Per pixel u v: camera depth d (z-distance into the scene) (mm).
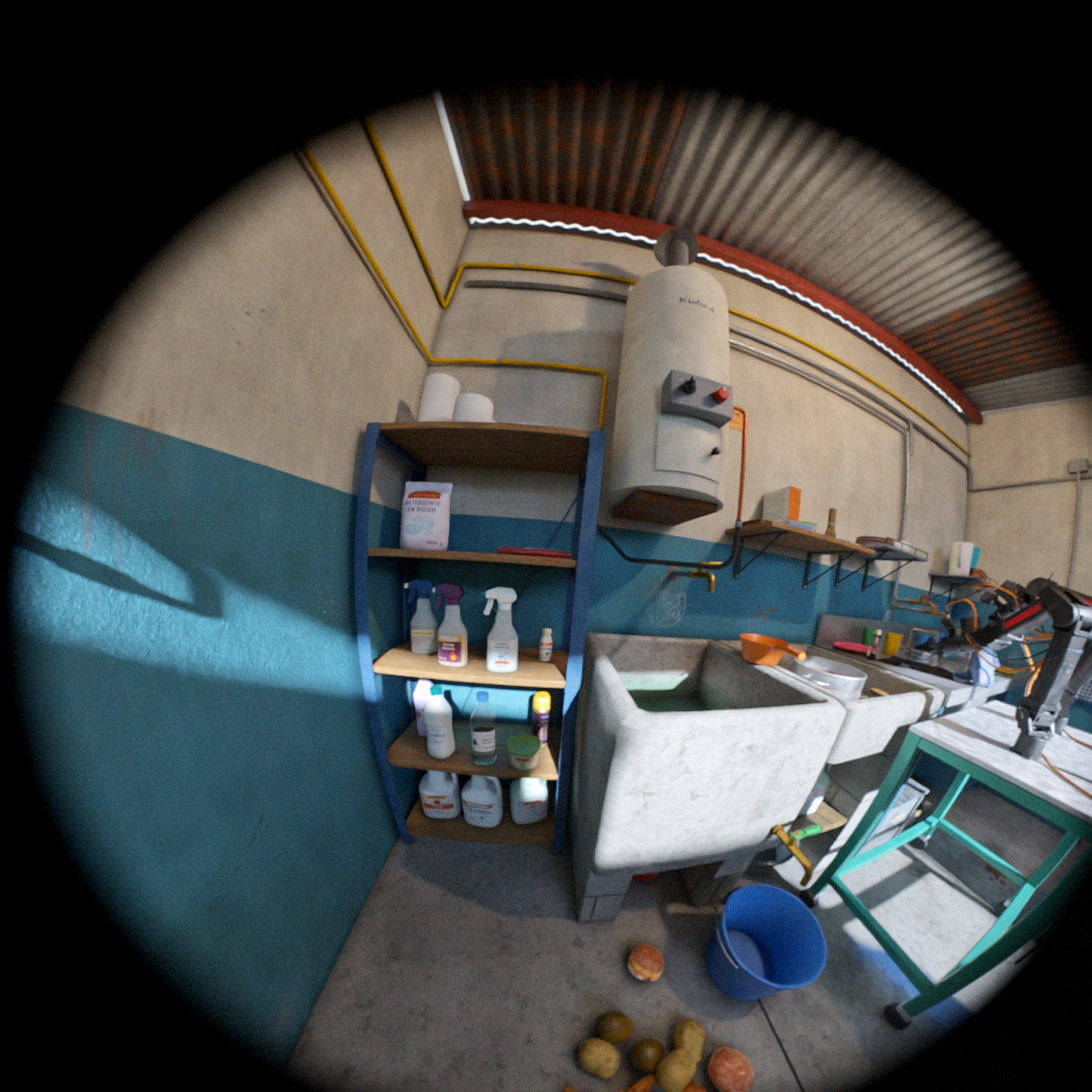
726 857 517
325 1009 239
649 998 391
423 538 700
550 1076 217
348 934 427
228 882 213
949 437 996
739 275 749
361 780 647
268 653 382
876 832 695
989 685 544
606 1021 316
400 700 916
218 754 263
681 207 505
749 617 1069
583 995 400
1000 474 884
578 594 672
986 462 953
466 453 726
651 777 427
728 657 884
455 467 843
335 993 281
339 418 462
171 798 177
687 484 590
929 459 1027
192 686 237
